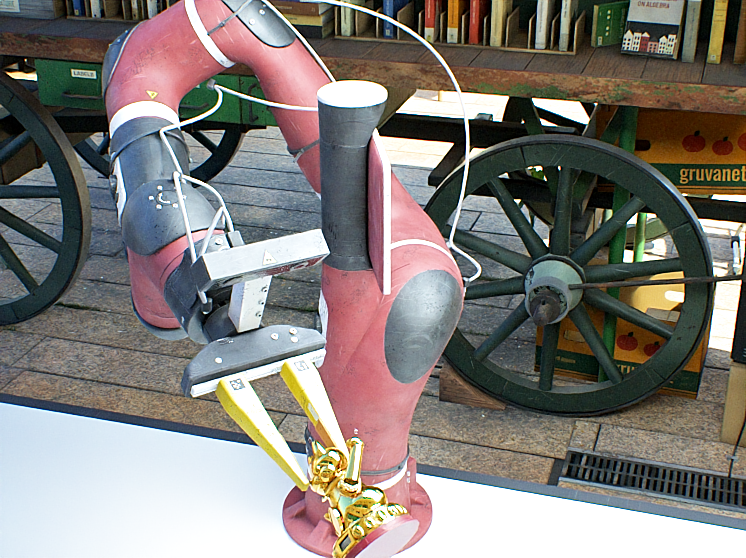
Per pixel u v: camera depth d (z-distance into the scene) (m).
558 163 3.109
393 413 1.465
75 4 3.370
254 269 1.016
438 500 1.643
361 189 1.371
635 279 3.839
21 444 1.781
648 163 3.410
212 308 1.104
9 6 3.415
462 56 2.983
